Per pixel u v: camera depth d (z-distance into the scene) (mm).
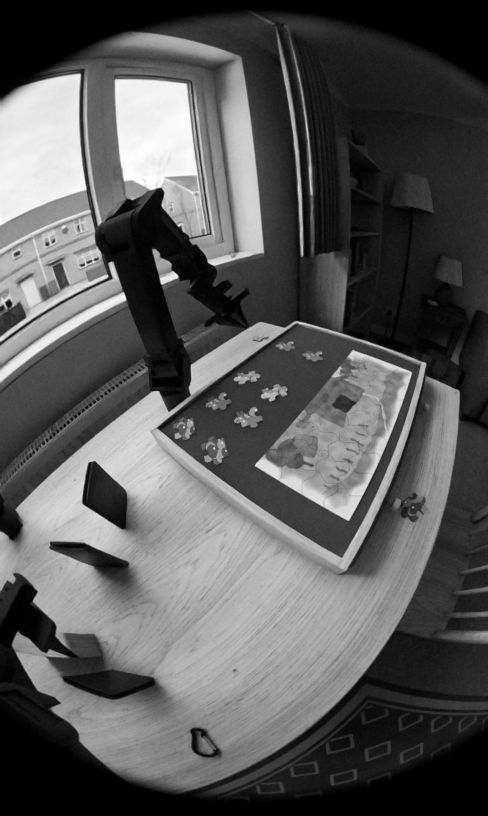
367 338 2090
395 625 177
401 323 1920
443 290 1286
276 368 504
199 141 560
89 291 626
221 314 596
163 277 756
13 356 478
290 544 272
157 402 525
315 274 1160
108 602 220
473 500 867
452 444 361
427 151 686
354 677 134
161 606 226
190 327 840
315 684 136
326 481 306
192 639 194
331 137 513
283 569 263
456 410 420
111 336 610
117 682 100
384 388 428
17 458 435
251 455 351
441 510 279
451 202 901
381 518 294
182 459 352
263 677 152
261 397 440
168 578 257
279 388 453
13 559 230
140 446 434
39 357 452
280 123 554
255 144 574
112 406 607
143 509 337
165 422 413
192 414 425
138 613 215
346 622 197
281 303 1236
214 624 211
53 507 330
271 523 267
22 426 457
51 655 92
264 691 135
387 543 265
